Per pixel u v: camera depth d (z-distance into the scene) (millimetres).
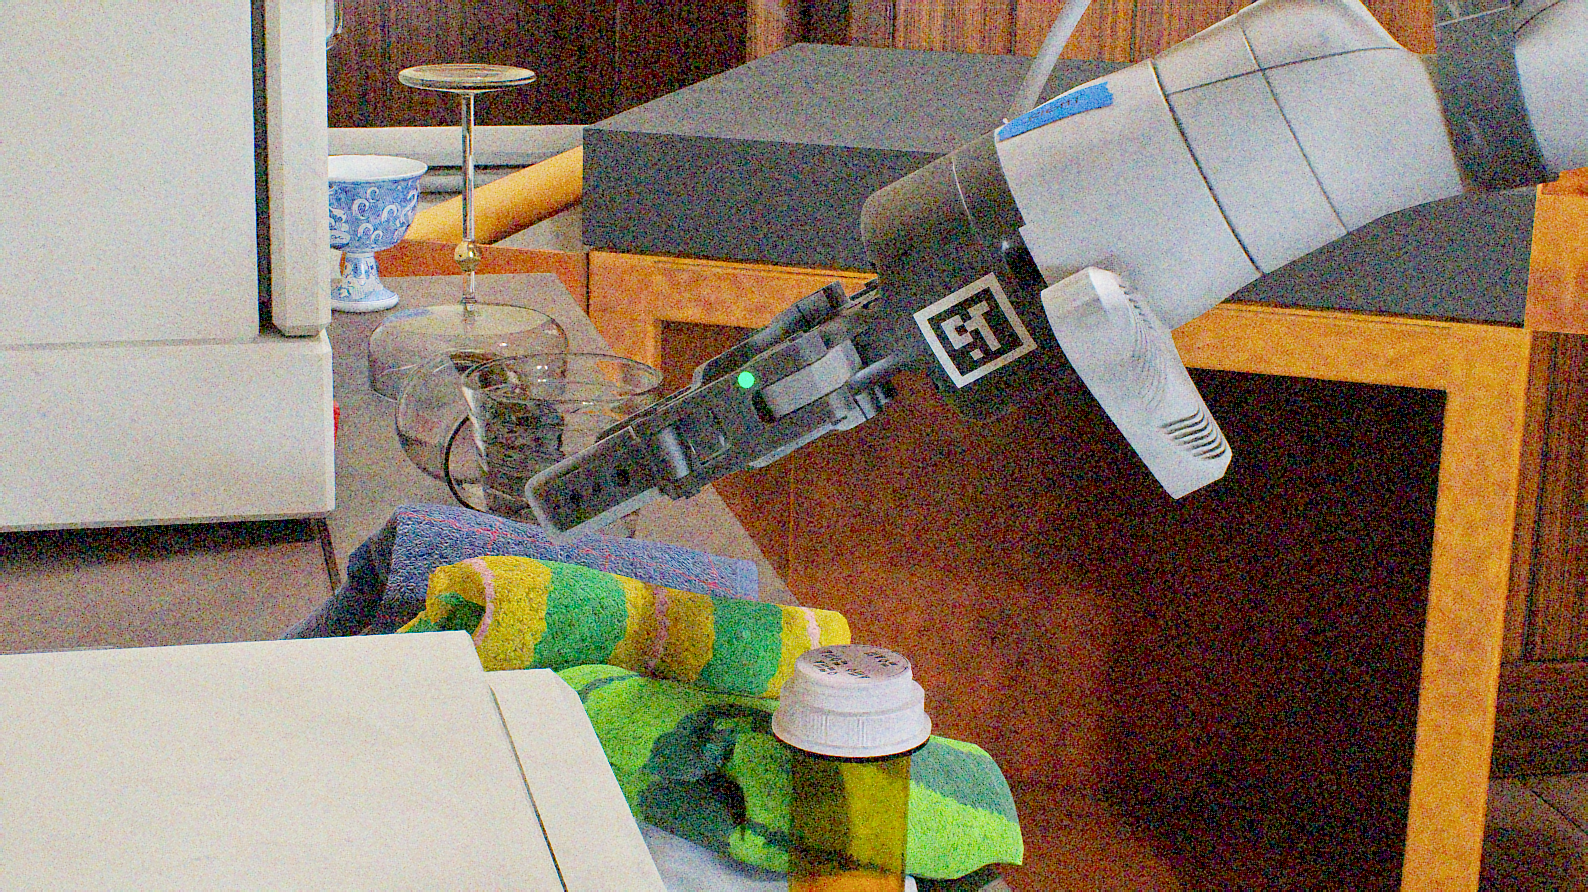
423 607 876
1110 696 2637
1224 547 2568
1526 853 2972
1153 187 736
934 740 845
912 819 796
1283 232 742
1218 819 2591
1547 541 3121
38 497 1113
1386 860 2507
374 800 466
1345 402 2501
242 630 1031
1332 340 1912
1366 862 2501
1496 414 1892
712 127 2049
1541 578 3132
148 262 1098
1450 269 1874
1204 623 2592
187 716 496
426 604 820
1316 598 2555
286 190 1104
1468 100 709
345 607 925
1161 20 2846
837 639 860
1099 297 702
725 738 755
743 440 739
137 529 1151
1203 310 765
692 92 2230
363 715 520
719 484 2443
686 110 2131
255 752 480
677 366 2291
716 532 1167
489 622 796
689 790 770
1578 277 1853
